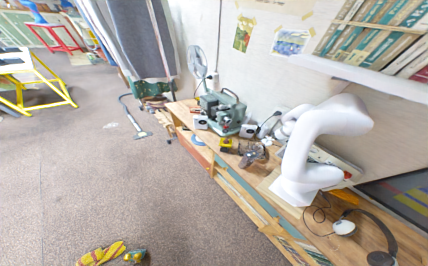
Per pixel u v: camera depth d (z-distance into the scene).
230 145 0.657
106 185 1.137
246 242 0.955
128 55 0.845
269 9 0.495
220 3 0.617
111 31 0.783
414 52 0.250
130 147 1.452
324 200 0.577
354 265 0.429
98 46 3.162
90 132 1.546
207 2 0.673
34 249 0.819
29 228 0.886
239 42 0.661
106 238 0.891
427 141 0.386
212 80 0.938
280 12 0.475
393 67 0.277
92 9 0.684
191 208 1.078
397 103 0.389
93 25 0.856
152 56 0.903
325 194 0.598
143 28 0.777
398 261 0.449
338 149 0.587
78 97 2.022
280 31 0.507
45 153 1.293
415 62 0.257
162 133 1.658
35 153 1.281
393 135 0.432
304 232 0.481
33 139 1.394
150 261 0.834
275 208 0.534
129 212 1.012
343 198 0.583
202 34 0.820
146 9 0.721
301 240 0.552
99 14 0.708
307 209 0.542
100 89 2.257
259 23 0.547
